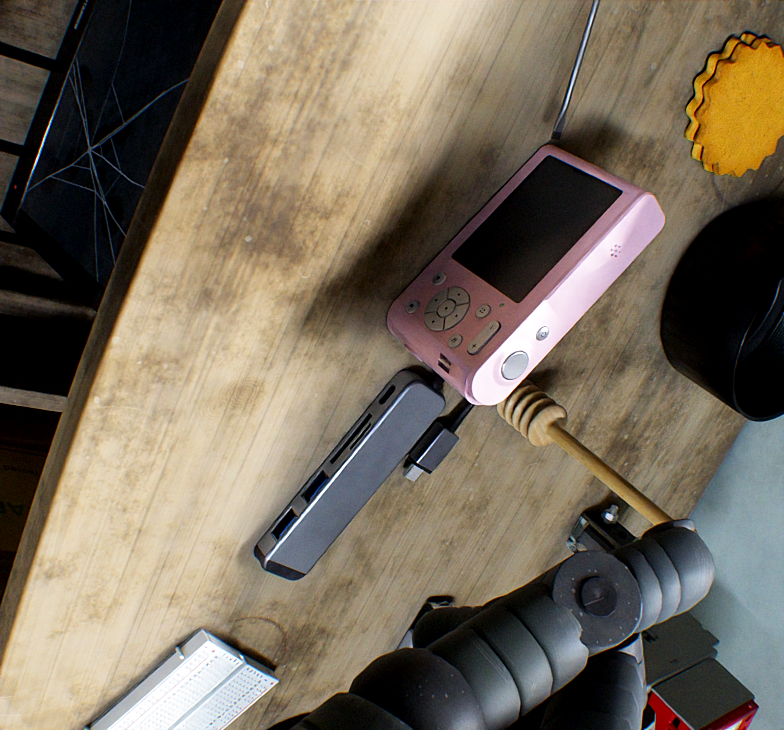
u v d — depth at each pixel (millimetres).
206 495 342
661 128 372
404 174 319
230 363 320
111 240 784
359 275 330
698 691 443
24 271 966
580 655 142
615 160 367
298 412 346
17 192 892
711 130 373
